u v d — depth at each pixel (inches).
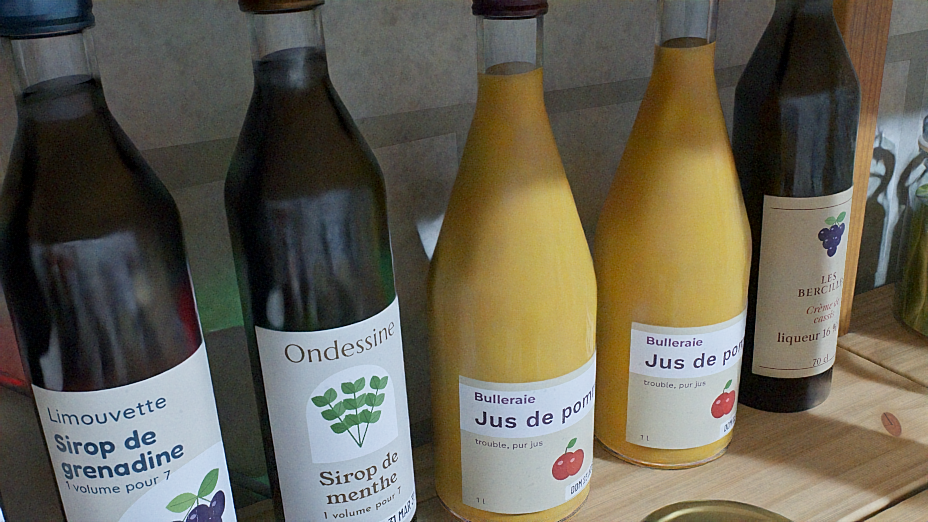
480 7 14.84
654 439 18.87
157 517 13.62
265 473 19.34
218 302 17.58
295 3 13.02
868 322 25.33
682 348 18.00
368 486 15.39
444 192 19.33
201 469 13.99
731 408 19.20
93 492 13.30
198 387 13.75
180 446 13.56
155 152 16.13
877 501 18.14
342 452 14.98
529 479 16.88
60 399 12.77
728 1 21.44
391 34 17.58
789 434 20.41
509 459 16.69
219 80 16.23
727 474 19.13
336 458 15.00
